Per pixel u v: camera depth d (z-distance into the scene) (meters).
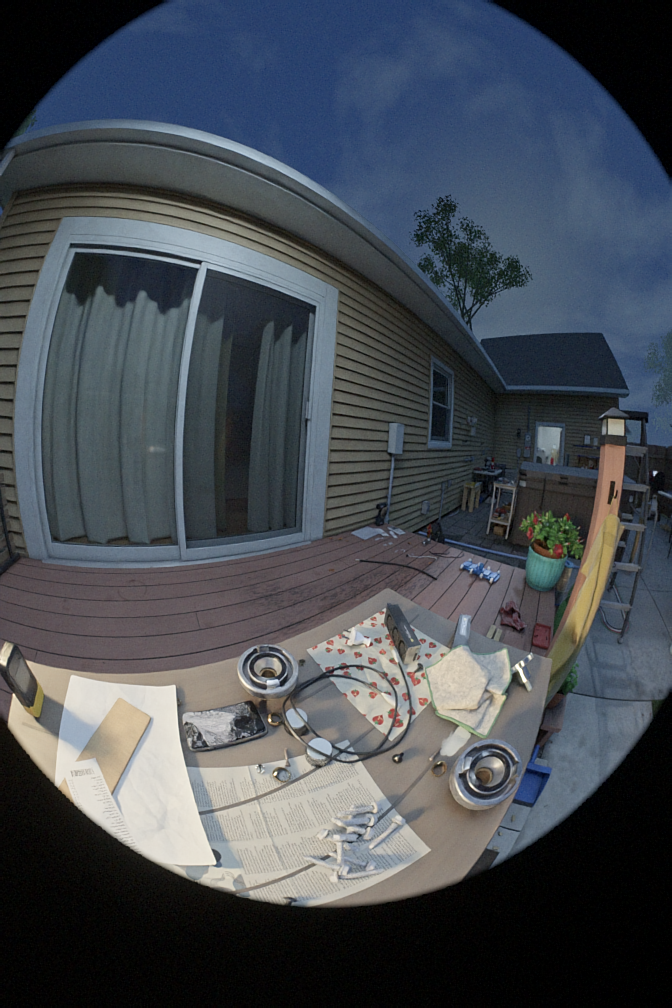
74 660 0.312
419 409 3.255
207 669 0.274
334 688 0.286
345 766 0.145
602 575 0.297
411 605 0.516
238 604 1.152
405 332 2.987
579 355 4.728
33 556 0.570
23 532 0.532
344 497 2.405
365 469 2.567
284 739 0.182
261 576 1.482
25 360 0.555
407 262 2.109
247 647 0.858
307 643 0.390
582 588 0.340
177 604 0.993
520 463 6.103
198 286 1.374
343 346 2.291
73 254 0.690
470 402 4.883
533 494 2.564
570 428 4.666
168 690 0.198
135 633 0.670
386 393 2.757
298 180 1.237
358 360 2.413
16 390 0.520
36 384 0.662
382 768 0.137
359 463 2.515
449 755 0.131
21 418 0.570
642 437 0.757
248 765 0.129
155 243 1.096
